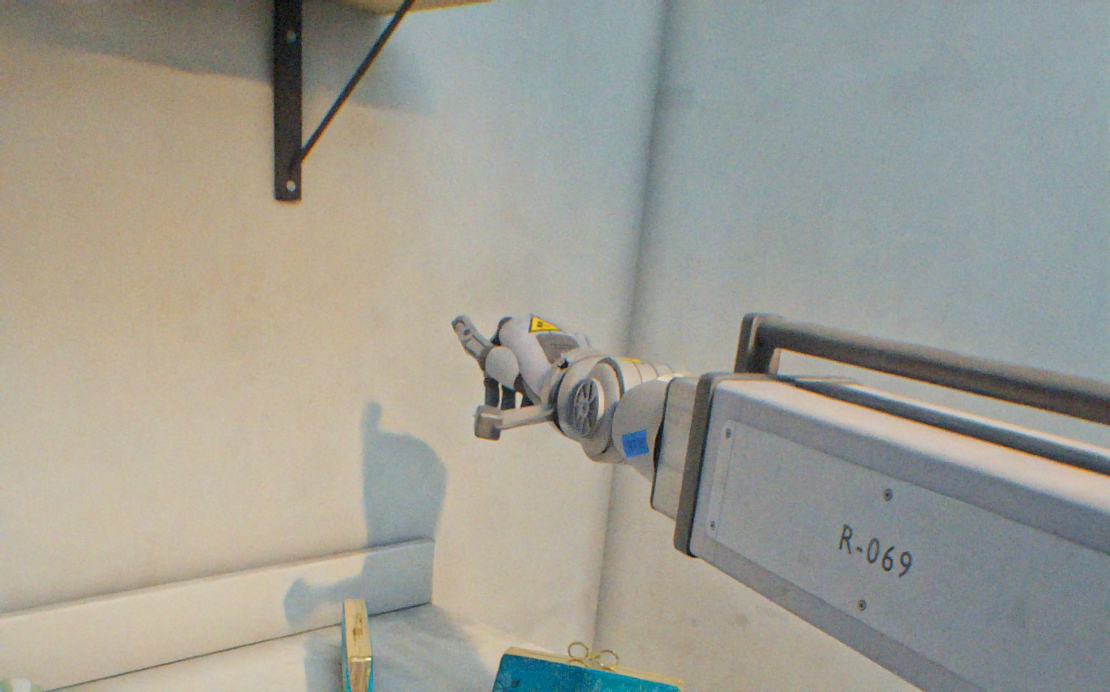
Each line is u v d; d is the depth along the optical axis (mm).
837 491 451
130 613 907
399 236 1004
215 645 980
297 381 976
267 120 874
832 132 1058
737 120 1126
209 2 811
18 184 758
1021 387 406
